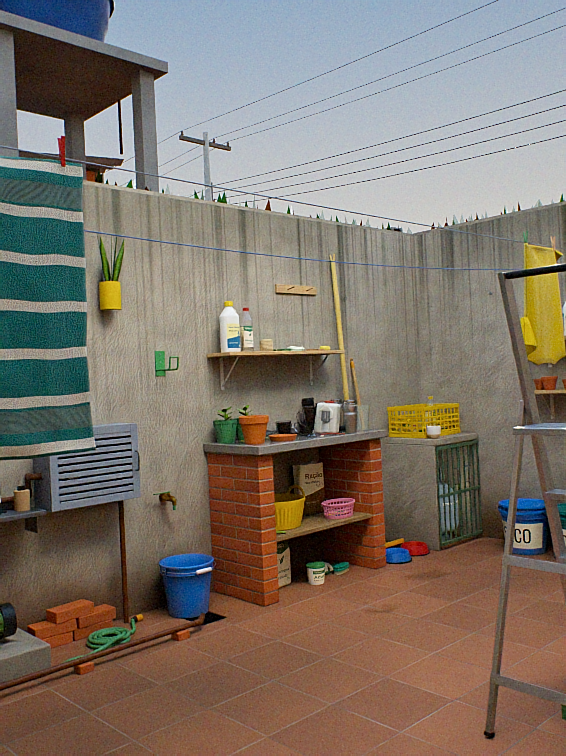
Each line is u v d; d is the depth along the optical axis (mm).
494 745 2211
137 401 3669
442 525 4747
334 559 4469
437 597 3667
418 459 4688
